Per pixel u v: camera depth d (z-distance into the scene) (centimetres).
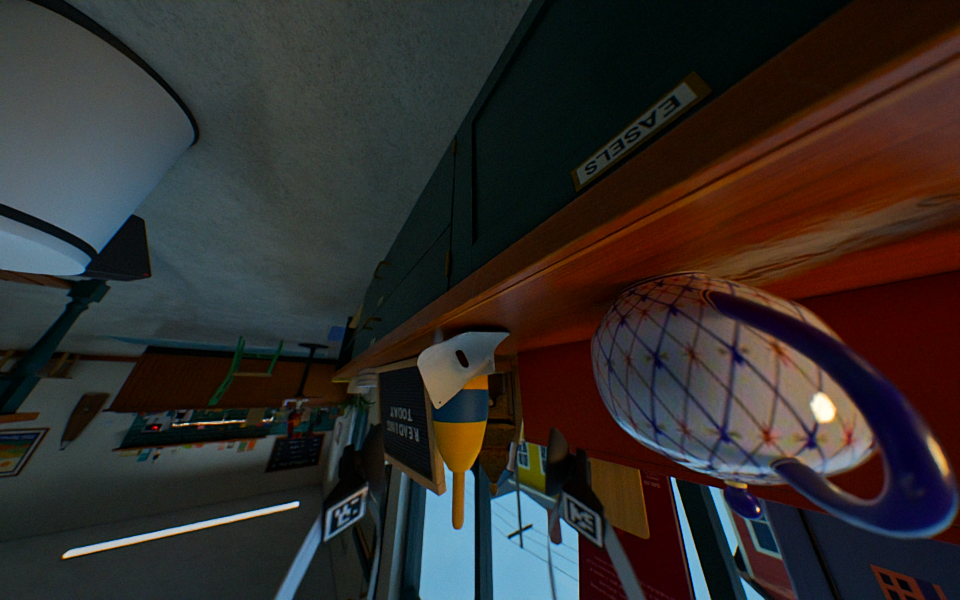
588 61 19.7
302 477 527.0
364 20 38.8
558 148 20.4
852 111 7.0
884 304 18.2
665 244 13.7
